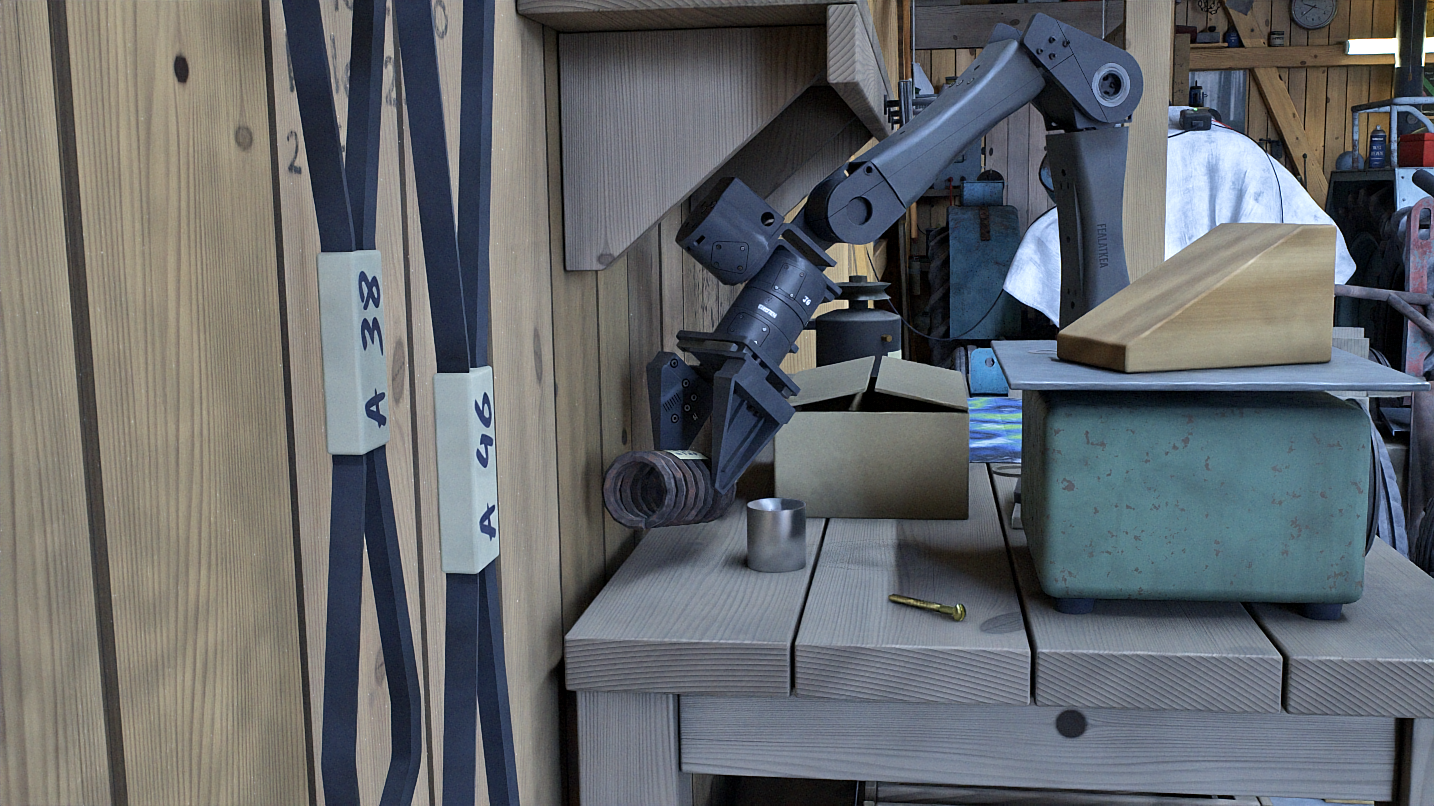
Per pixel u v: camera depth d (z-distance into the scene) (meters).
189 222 0.519
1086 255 1.262
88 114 0.455
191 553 0.521
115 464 0.472
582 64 1.037
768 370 1.145
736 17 0.968
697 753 1.007
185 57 0.516
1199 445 0.967
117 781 0.477
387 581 0.598
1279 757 0.950
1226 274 0.999
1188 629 0.968
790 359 2.492
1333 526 0.962
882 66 1.481
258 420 0.574
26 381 0.425
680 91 1.030
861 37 0.959
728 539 1.243
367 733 0.691
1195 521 0.975
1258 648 0.926
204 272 0.530
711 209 1.153
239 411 0.558
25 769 0.425
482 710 0.600
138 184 0.485
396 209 0.727
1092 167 1.243
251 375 0.568
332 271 0.549
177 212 0.511
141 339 0.487
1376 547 1.178
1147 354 0.985
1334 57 9.960
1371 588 1.059
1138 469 0.975
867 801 1.477
